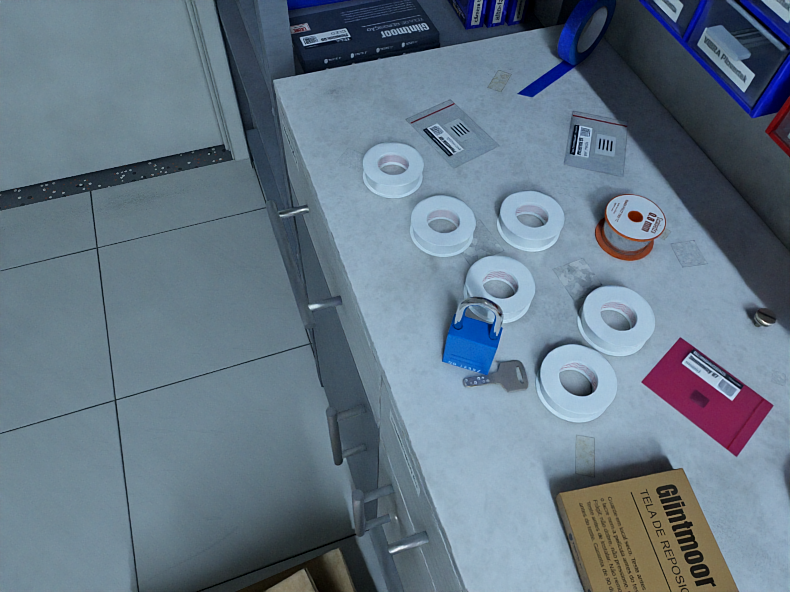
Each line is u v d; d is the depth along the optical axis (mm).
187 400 1379
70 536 1214
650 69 683
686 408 479
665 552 396
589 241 567
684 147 640
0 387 1379
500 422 467
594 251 561
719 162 624
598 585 383
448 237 542
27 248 1589
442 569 472
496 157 622
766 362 504
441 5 867
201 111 1693
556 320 519
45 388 1382
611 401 461
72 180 1721
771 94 380
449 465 448
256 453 1319
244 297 1532
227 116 1644
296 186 740
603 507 410
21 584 1165
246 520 1243
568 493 414
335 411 654
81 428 1334
